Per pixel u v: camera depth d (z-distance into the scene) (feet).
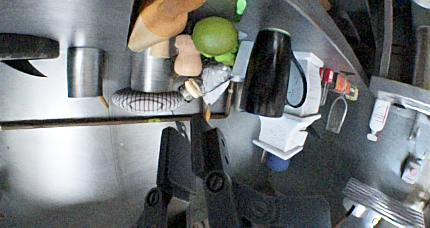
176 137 0.321
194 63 0.903
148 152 2.477
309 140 4.057
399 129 2.199
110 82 1.836
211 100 2.662
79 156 1.793
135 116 2.190
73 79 1.130
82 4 0.234
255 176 4.747
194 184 0.309
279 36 0.732
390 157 2.337
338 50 0.817
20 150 1.158
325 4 1.585
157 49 1.258
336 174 3.391
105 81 1.799
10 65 0.332
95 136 1.893
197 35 0.673
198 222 3.348
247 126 3.751
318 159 3.829
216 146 0.271
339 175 3.323
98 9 0.282
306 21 0.552
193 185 0.304
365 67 2.754
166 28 0.485
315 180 3.872
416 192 1.711
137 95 1.428
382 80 1.251
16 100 1.039
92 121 1.746
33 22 0.249
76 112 1.652
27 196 1.241
